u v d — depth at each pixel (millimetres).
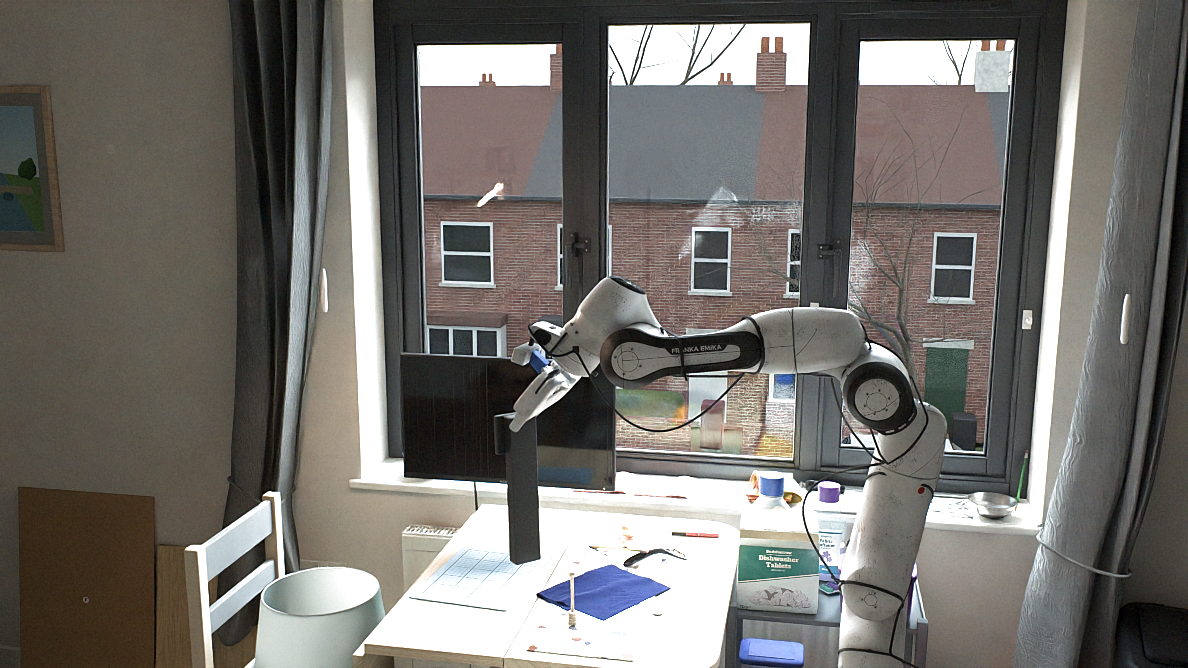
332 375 3102
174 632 3296
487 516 2856
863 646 1900
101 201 3137
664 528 2779
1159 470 2720
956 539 2850
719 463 3156
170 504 3284
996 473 3014
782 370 1844
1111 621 2620
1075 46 2641
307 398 3131
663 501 2970
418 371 2764
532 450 1990
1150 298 2517
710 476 3154
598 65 2994
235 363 3153
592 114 3023
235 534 2626
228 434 3201
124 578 3325
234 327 3132
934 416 1818
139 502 3297
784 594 2420
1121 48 2557
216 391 3182
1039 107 2804
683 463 3162
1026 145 2841
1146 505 2546
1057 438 2753
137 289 3169
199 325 3152
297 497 3197
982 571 2853
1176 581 2763
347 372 3091
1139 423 2551
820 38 2871
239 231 2964
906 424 1787
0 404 3332
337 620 2517
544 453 2741
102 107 3081
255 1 2758
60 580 3367
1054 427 2749
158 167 3083
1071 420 2738
